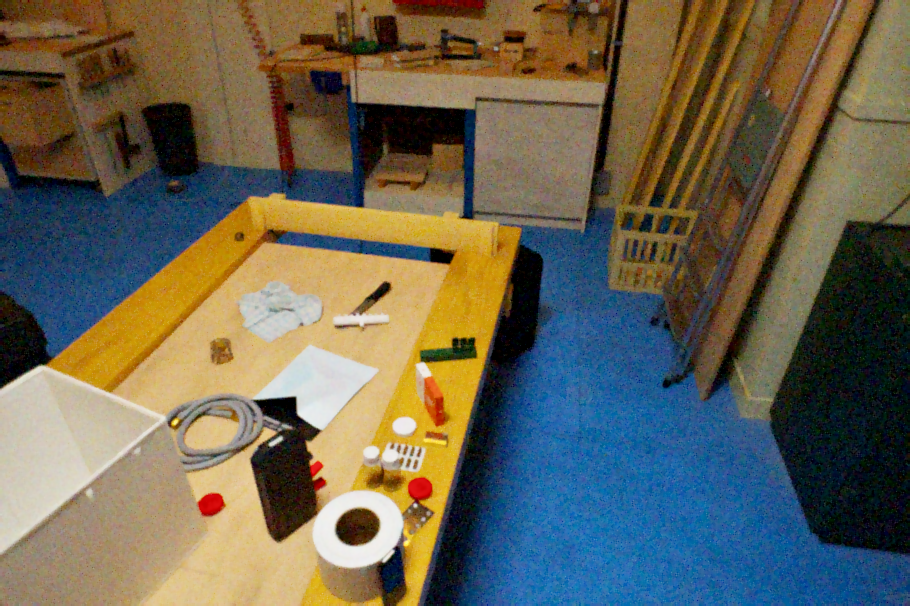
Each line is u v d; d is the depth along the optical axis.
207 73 4.161
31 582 0.860
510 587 1.785
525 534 1.934
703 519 1.991
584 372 2.599
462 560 1.856
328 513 1.081
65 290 3.072
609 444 2.258
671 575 1.824
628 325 2.890
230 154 4.447
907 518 1.784
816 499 1.916
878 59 1.654
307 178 4.324
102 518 0.948
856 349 1.769
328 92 3.320
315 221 2.164
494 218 3.757
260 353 1.670
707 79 3.412
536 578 1.810
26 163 3.979
